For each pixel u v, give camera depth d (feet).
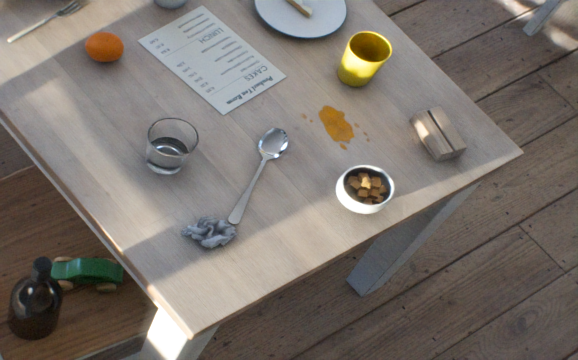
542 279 9.323
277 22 6.911
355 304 8.856
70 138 6.257
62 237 7.002
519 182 9.751
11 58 6.428
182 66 6.638
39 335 6.558
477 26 10.516
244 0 6.981
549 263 9.413
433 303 9.001
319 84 6.790
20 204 7.051
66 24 6.619
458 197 7.242
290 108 6.662
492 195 9.627
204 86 6.602
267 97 6.666
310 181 6.446
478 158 6.770
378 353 8.691
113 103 6.424
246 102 6.617
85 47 6.450
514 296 9.189
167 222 6.130
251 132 6.524
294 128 6.599
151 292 5.977
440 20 10.454
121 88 6.484
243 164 6.408
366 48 6.781
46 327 6.468
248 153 6.450
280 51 6.849
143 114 6.431
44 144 6.205
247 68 6.728
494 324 9.026
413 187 6.573
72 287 6.795
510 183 9.726
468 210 9.502
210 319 5.909
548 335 9.079
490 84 10.213
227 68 6.698
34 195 7.100
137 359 7.030
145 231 6.077
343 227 6.345
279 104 6.659
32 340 6.644
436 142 6.634
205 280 6.011
